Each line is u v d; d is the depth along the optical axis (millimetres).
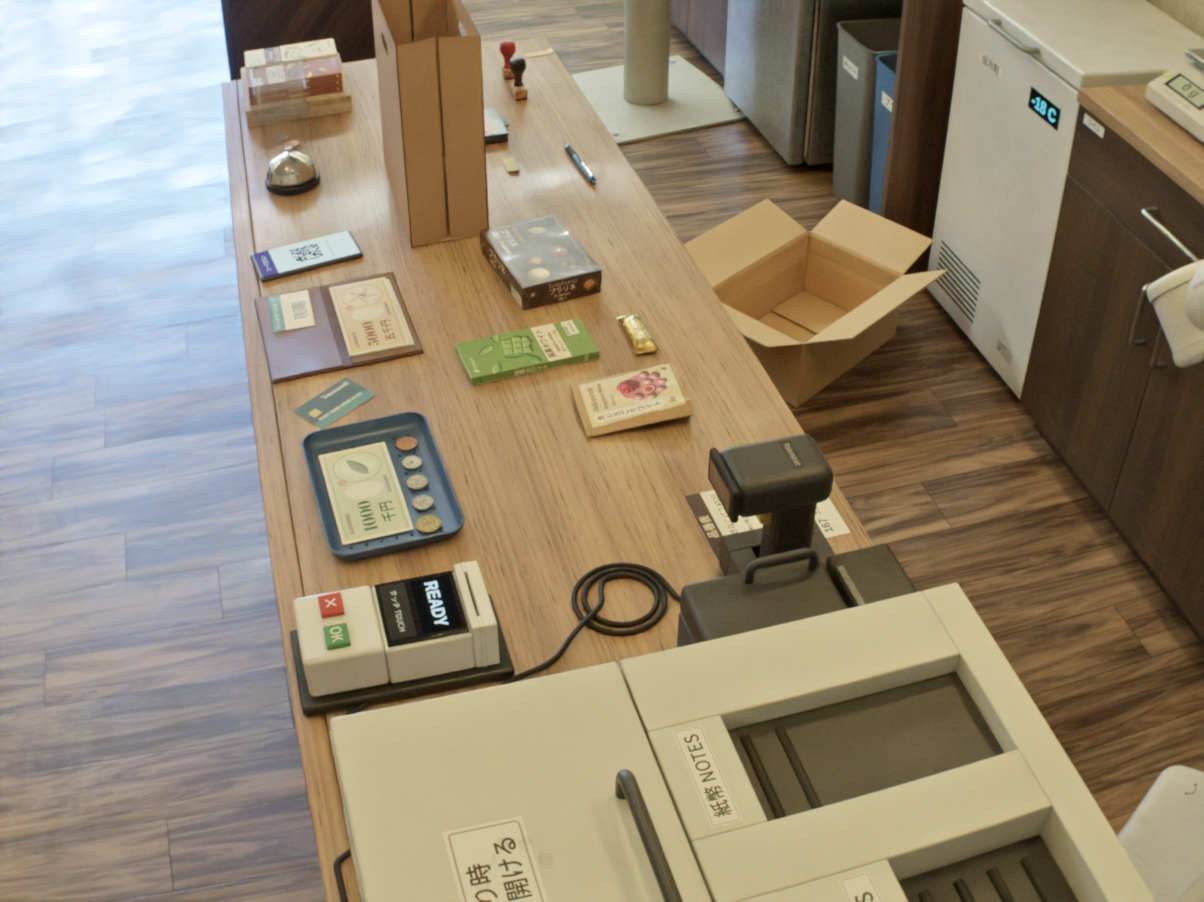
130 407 3031
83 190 3886
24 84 4583
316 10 3195
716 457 1219
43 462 2873
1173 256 2258
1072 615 2516
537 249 1757
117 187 3892
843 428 2972
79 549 2655
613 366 1613
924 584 2590
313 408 1547
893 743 870
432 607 1215
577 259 1737
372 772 828
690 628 1143
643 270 1782
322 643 1178
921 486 2818
